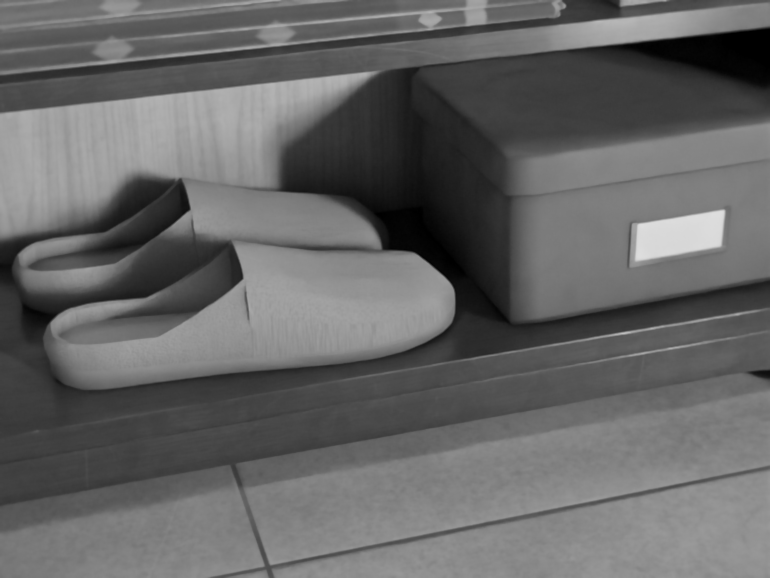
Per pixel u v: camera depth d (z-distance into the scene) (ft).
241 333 2.771
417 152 3.507
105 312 2.901
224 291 2.957
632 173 2.848
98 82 2.383
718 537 2.699
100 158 3.275
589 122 2.931
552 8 2.607
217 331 2.767
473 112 3.007
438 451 2.997
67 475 2.696
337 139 3.428
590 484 2.871
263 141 3.374
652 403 3.154
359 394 2.809
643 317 2.992
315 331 2.792
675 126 2.896
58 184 3.273
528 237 2.859
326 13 2.484
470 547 2.690
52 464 2.676
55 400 2.737
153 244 3.084
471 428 3.078
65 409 2.705
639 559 2.643
